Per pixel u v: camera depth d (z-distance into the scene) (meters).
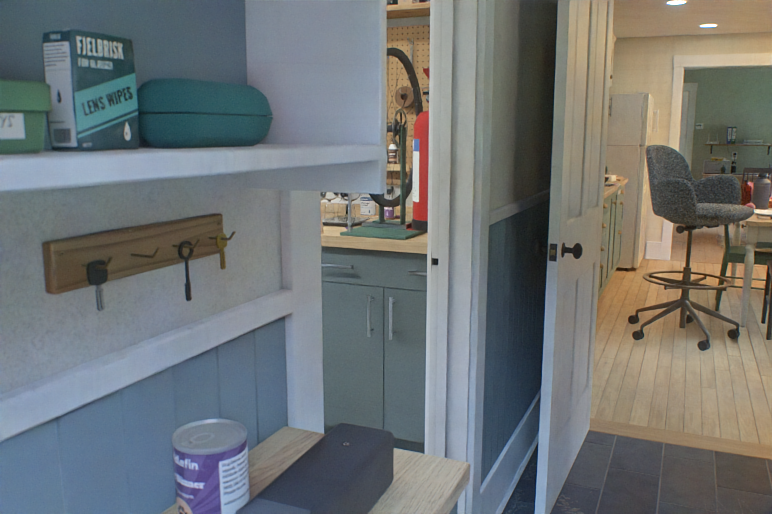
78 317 0.682
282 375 1.038
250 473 0.845
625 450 2.878
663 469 2.710
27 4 0.591
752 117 10.199
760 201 5.262
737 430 3.064
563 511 2.411
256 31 0.878
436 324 2.008
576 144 2.270
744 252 5.070
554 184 2.104
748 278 4.641
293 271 1.020
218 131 0.669
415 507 0.768
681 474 2.668
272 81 0.881
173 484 0.824
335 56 0.839
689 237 4.407
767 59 6.566
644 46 7.023
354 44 0.826
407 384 2.705
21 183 0.387
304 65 0.858
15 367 0.619
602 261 5.152
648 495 2.513
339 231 2.810
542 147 2.733
